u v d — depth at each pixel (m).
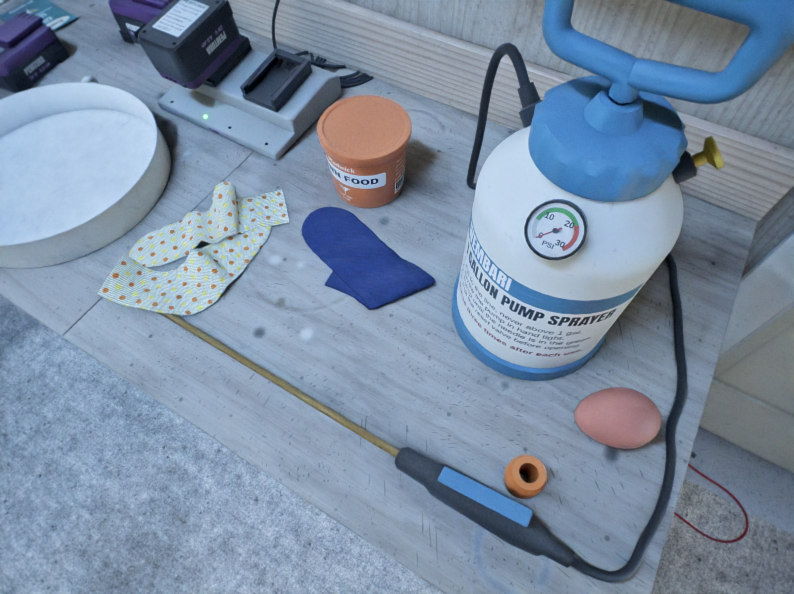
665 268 0.614
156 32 0.659
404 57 0.746
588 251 0.360
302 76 0.718
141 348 0.565
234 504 1.320
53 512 1.314
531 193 0.367
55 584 1.229
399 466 0.475
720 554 1.249
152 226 0.655
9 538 1.283
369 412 0.524
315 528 1.288
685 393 0.524
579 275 0.369
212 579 1.231
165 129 0.751
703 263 0.617
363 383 0.541
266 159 0.717
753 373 1.148
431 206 0.669
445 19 0.687
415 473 0.469
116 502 1.325
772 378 1.129
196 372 0.549
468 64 0.697
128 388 1.489
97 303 0.596
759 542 1.262
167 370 0.551
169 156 0.712
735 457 1.364
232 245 0.634
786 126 0.566
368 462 0.498
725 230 0.643
